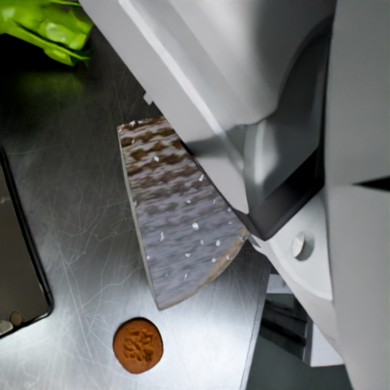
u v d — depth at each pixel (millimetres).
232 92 66
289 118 68
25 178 251
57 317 240
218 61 62
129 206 264
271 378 1148
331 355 305
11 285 230
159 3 64
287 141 68
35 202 250
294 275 71
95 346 242
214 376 255
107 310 248
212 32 58
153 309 255
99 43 281
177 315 258
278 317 390
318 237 72
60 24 230
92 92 273
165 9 64
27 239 238
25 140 256
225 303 267
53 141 260
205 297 265
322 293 74
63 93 268
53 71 269
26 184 251
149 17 79
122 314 250
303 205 66
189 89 88
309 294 122
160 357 245
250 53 56
